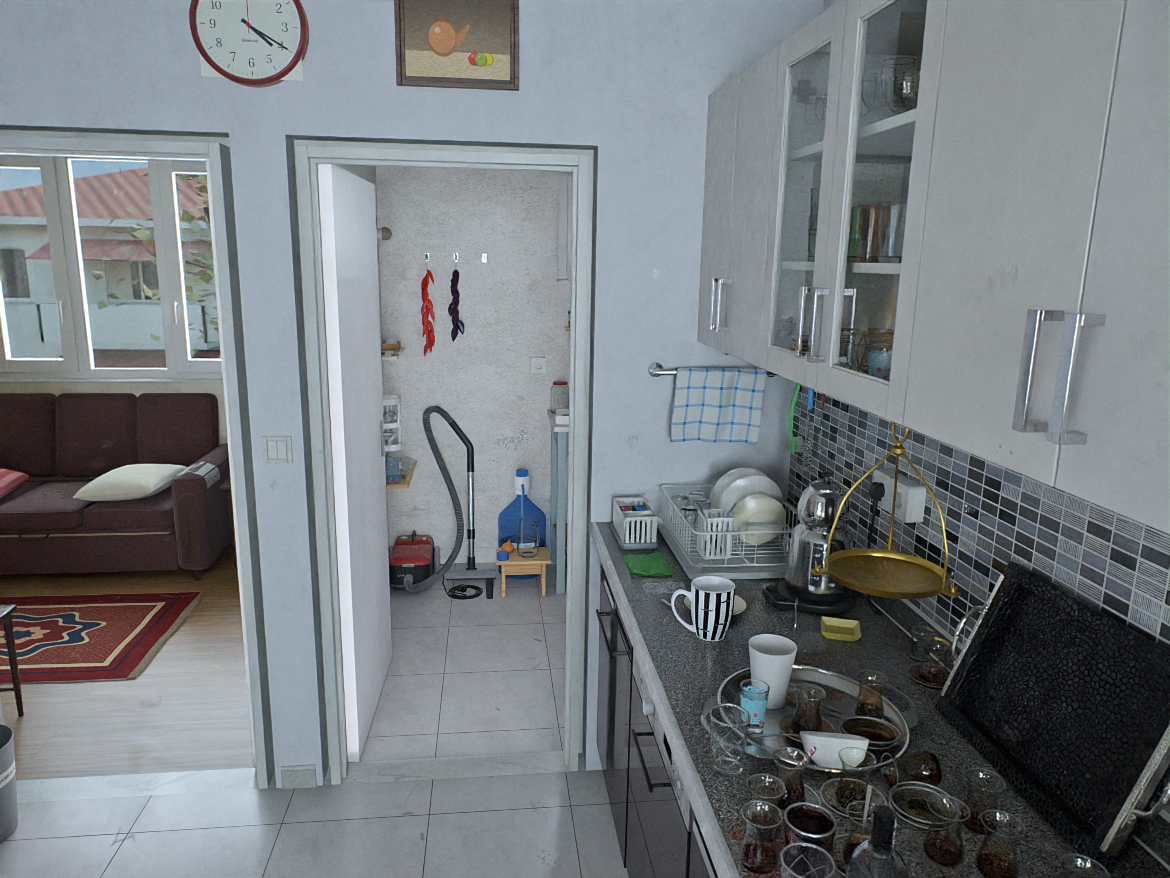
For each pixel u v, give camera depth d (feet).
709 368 8.166
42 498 14.151
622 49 7.637
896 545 6.449
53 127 7.290
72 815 8.375
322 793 8.781
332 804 8.609
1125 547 4.128
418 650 11.989
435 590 14.143
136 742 9.632
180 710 10.317
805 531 6.485
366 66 7.415
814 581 6.425
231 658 11.656
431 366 14.563
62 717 10.118
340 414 8.419
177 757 9.360
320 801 8.653
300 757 8.812
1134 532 4.070
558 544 13.914
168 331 16.187
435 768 9.242
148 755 9.388
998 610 4.853
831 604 6.415
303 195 7.590
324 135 7.500
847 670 5.582
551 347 14.738
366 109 7.493
